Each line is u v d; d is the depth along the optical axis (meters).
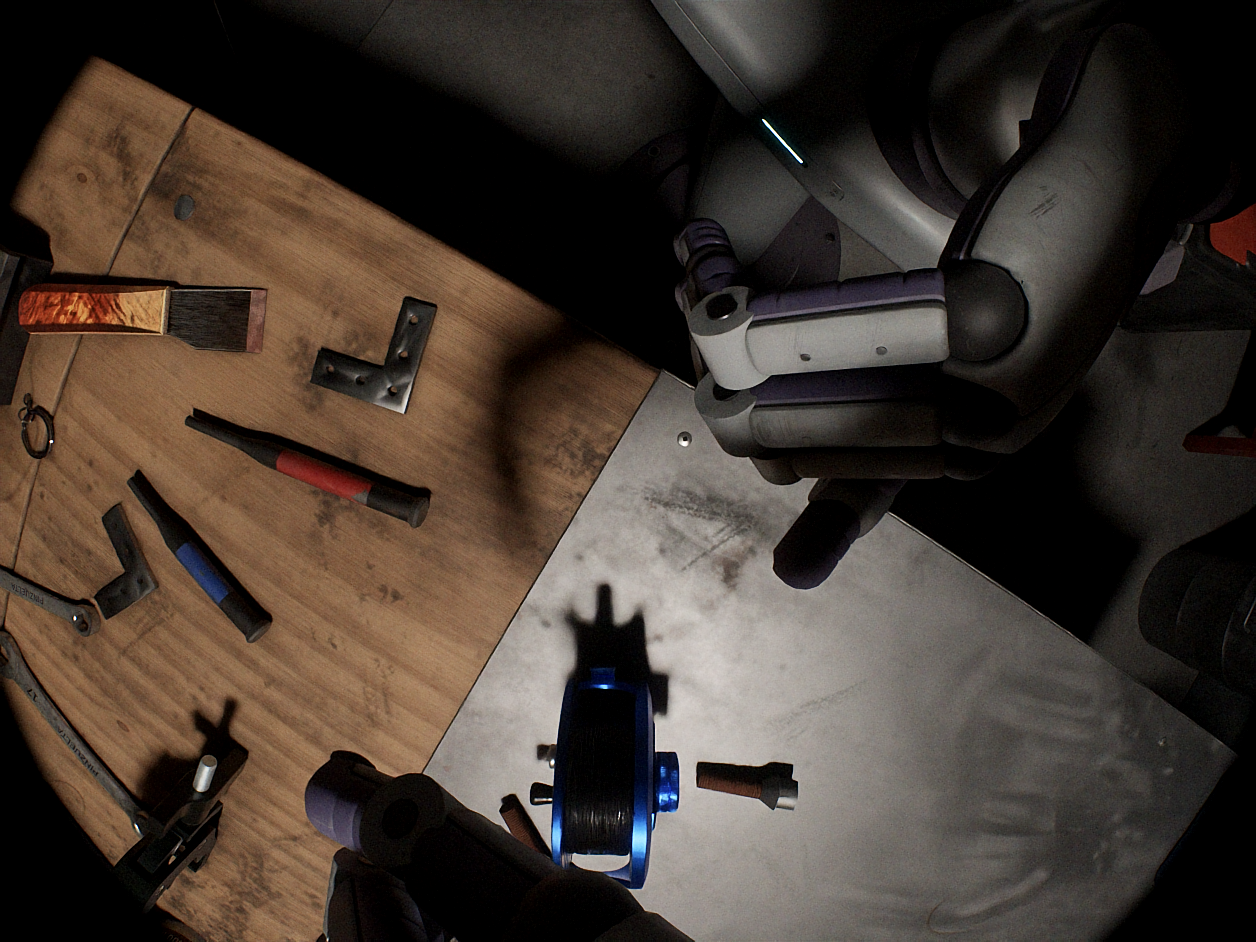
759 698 0.303
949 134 0.307
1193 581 1.086
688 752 0.305
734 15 0.356
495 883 0.075
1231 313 0.854
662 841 0.309
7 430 0.288
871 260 1.170
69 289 0.262
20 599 0.297
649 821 0.208
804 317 0.104
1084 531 1.223
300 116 1.129
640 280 1.123
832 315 0.101
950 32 0.308
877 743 0.306
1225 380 1.199
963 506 1.213
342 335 0.287
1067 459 1.208
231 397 0.289
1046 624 0.302
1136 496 1.218
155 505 0.285
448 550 0.297
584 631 0.299
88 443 0.290
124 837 0.312
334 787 0.096
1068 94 0.095
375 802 0.092
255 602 0.298
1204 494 1.221
